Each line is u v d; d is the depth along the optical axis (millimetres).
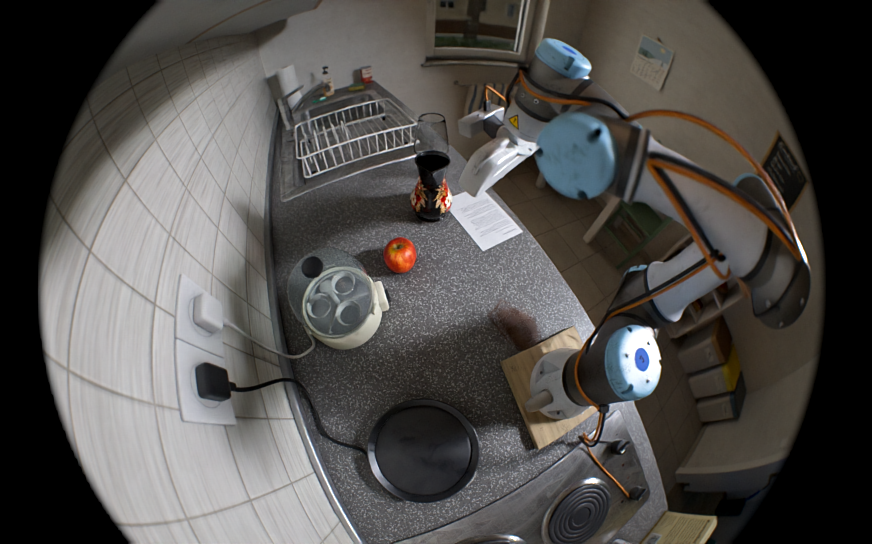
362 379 401
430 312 462
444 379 406
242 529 97
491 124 310
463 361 421
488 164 283
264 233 520
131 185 94
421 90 1318
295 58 785
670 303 208
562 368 322
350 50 895
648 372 194
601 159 117
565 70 157
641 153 104
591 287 1527
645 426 1048
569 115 122
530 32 1122
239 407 218
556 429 347
